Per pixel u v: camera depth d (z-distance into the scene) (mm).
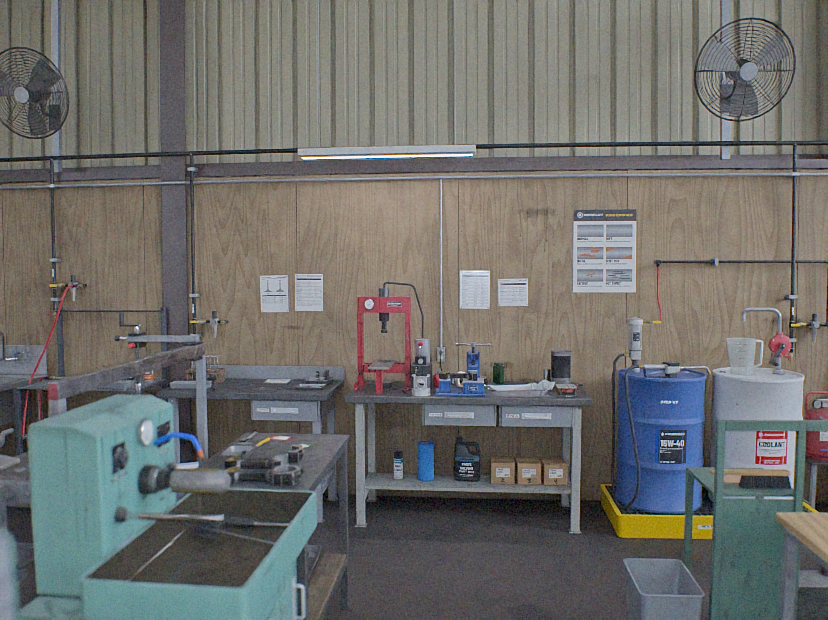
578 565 3903
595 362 4935
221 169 5123
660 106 4986
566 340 4947
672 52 4956
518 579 3733
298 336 5135
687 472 3056
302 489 2539
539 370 4977
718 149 4962
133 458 2022
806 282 4762
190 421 5224
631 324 4624
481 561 3974
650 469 4321
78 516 1852
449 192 4970
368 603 3468
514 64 5072
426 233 5002
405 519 4663
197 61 5300
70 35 5389
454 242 4986
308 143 5256
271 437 3334
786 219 4752
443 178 4916
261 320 5156
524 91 5074
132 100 5369
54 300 5241
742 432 4288
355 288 5074
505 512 4787
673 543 4195
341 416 5137
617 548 4136
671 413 4267
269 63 5251
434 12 5109
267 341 5161
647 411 4321
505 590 3604
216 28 5278
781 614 2410
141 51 5339
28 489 2360
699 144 4722
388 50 5154
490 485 4708
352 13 5165
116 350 5282
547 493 5020
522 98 5079
